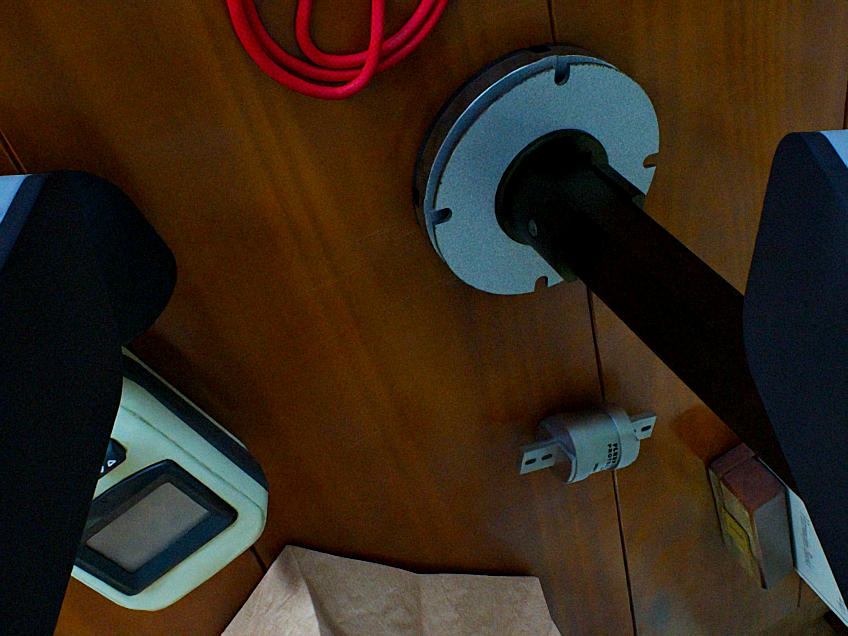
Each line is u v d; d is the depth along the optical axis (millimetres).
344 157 306
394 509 418
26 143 261
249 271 315
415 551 442
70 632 376
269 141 291
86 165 271
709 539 556
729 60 352
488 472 431
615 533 508
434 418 395
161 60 264
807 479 71
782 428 76
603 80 309
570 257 300
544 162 314
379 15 278
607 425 415
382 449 392
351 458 388
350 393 367
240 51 272
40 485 66
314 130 296
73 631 376
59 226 72
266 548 397
